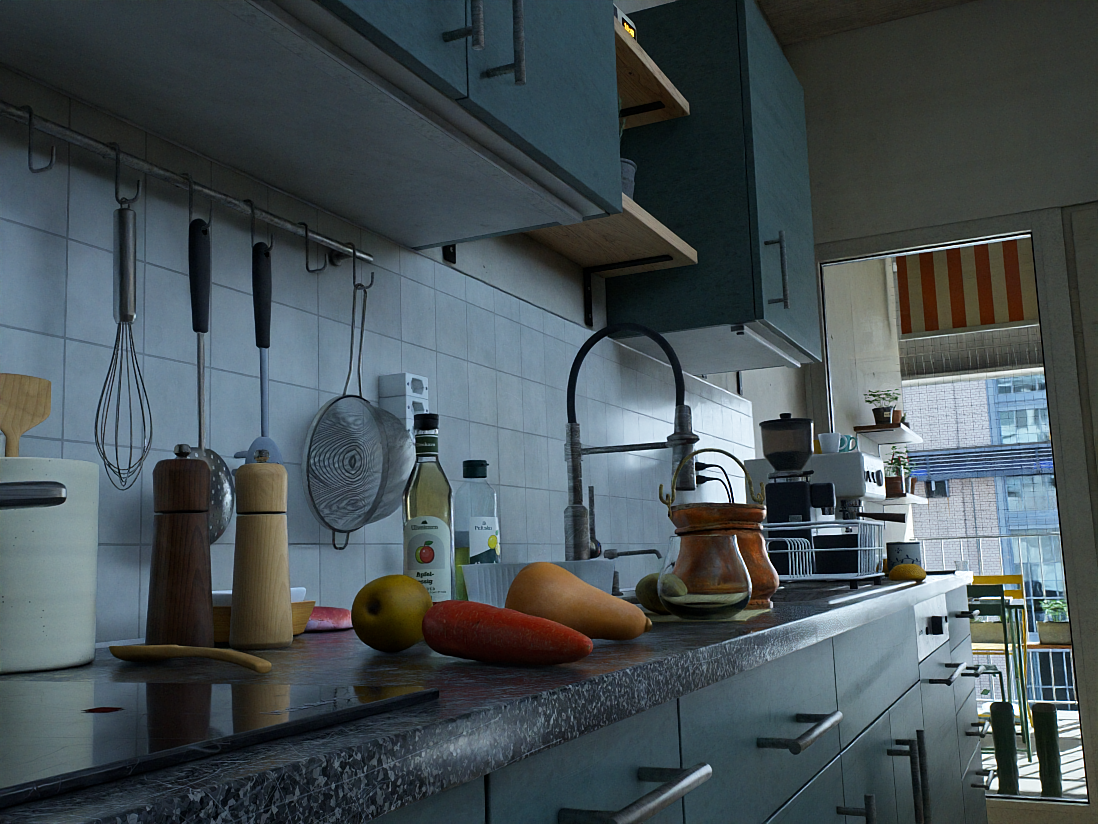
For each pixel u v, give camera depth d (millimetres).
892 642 1792
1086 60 4006
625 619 891
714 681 835
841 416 4988
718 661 849
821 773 1230
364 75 1055
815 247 4367
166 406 1178
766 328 2357
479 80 1166
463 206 1482
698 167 2356
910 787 1823
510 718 532
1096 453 3850
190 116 1162
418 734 457
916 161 4225
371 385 1537
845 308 5357
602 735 682
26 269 1033
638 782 729
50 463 837
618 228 2043
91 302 1099
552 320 2124
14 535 815
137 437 1137
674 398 2769
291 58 1039
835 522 1947
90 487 871
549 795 608
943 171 4178
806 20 4295
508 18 1247
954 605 2783
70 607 839
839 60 4398
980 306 6670
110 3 930
